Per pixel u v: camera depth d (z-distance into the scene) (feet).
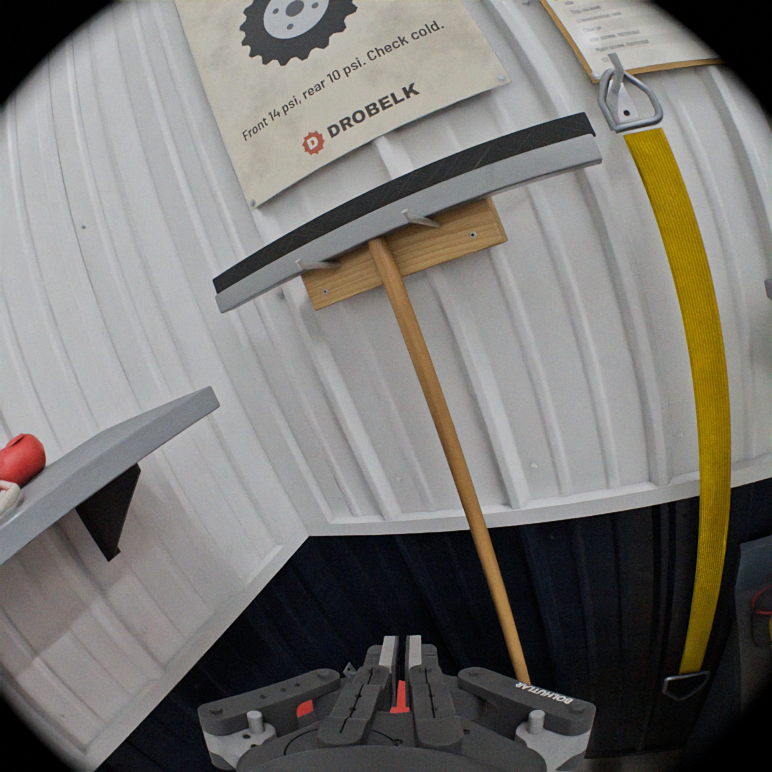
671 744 2.446
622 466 1.811
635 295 1.449
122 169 1.988
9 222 1.410
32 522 0.717
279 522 2.654
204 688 1.910
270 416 2.521
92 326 1.835
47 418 1.584
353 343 2.158
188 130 2.007
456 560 2.474
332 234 1.640
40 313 1.600
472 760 0.199
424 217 1.468
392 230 1.538
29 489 1.013
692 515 1.722
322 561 2.893
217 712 0.339
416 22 1.274
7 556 0.633
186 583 2.046
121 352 2.007
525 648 2.586
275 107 1.696
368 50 1.413
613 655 2.297
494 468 2.114
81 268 1.768
